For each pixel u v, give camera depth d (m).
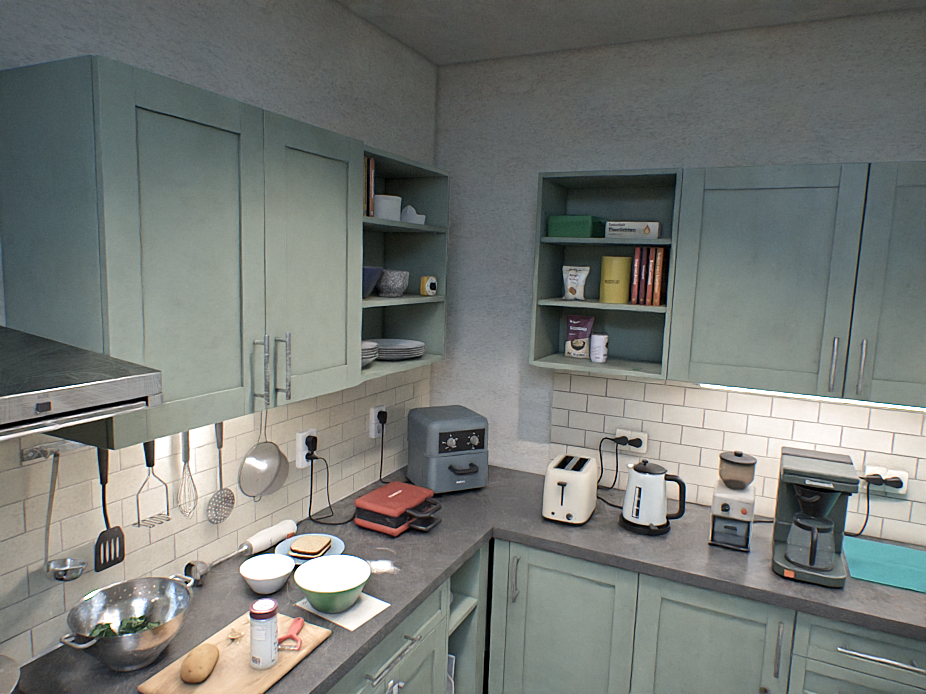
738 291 2.042
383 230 2.372
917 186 1.806
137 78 1.158
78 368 0.986
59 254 1.191
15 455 1.327
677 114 2.367
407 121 2.601
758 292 2.017
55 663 1.388
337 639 1.512
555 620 2.159
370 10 2.189
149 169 1.205
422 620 1.831
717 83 2.296
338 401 2.331
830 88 2.144
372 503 2.100
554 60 2.549
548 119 2.586
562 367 2.325
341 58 2.184
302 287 1.630
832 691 1.797
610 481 2.622
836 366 1.935
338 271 1.760
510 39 2.422
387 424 2.655
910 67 2.042
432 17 2.232
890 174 1.824
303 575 1.672
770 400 2.321
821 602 1.764
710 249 2.066
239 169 1.402
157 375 1.083
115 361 1.046
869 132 2.109
